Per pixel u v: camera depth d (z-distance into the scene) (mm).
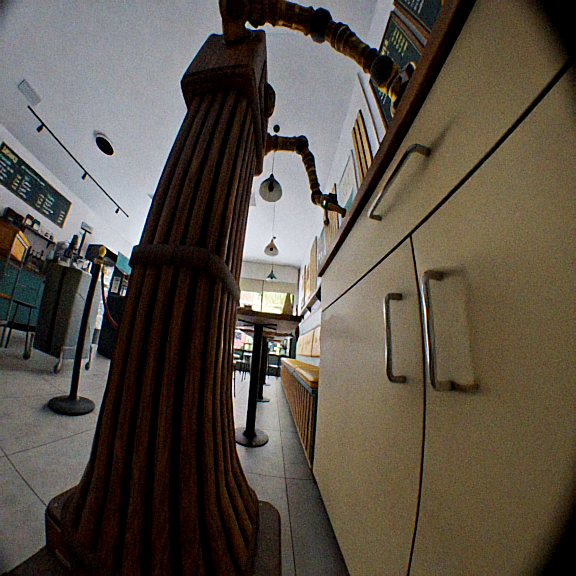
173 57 1274
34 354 1204
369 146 1164
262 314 1070
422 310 224
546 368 60
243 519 269
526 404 72
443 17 114
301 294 4618
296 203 3043
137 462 195
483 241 128
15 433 374
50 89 1162
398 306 285
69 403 756
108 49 1072
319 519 528
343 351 533
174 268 279
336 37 398
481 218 129
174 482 208
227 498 257
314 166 880
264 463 892
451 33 117
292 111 1736
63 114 1479
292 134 1978
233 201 364
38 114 1341
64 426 606
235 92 393
